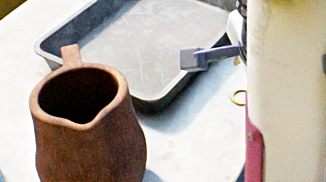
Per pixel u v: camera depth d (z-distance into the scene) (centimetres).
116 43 99.9
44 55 89.8
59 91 71.2
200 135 85.6
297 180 22.8
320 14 20.6
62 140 64.2
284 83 22.3
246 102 25.9
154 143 84.0
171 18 106.0
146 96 84.3
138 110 88.8
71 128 62.5
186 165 81.3
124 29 102.9
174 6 108.9
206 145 84.2
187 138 85.0
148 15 106.4
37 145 67.3
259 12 22.4
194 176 79.9
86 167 66.3
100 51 98.1
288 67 22.0
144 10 107.5
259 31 22.6
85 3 108.8
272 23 22.1
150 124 86.7
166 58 97.6
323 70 20.5
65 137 63.8
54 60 89.1
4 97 89.3
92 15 101.2
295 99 22.1
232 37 68.8
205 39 102.0
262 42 22.6
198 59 63.7
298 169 22.7
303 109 21.9
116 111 65.6
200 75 95.4
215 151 83.5
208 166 81.3
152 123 86.9
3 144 82.4
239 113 89.4
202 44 100.9
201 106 90.1
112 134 66.4
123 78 69.2
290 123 22.5
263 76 22.9
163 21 105.2
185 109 89.4
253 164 24.2
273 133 23.2
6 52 97.2
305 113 21.9
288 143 22.7
